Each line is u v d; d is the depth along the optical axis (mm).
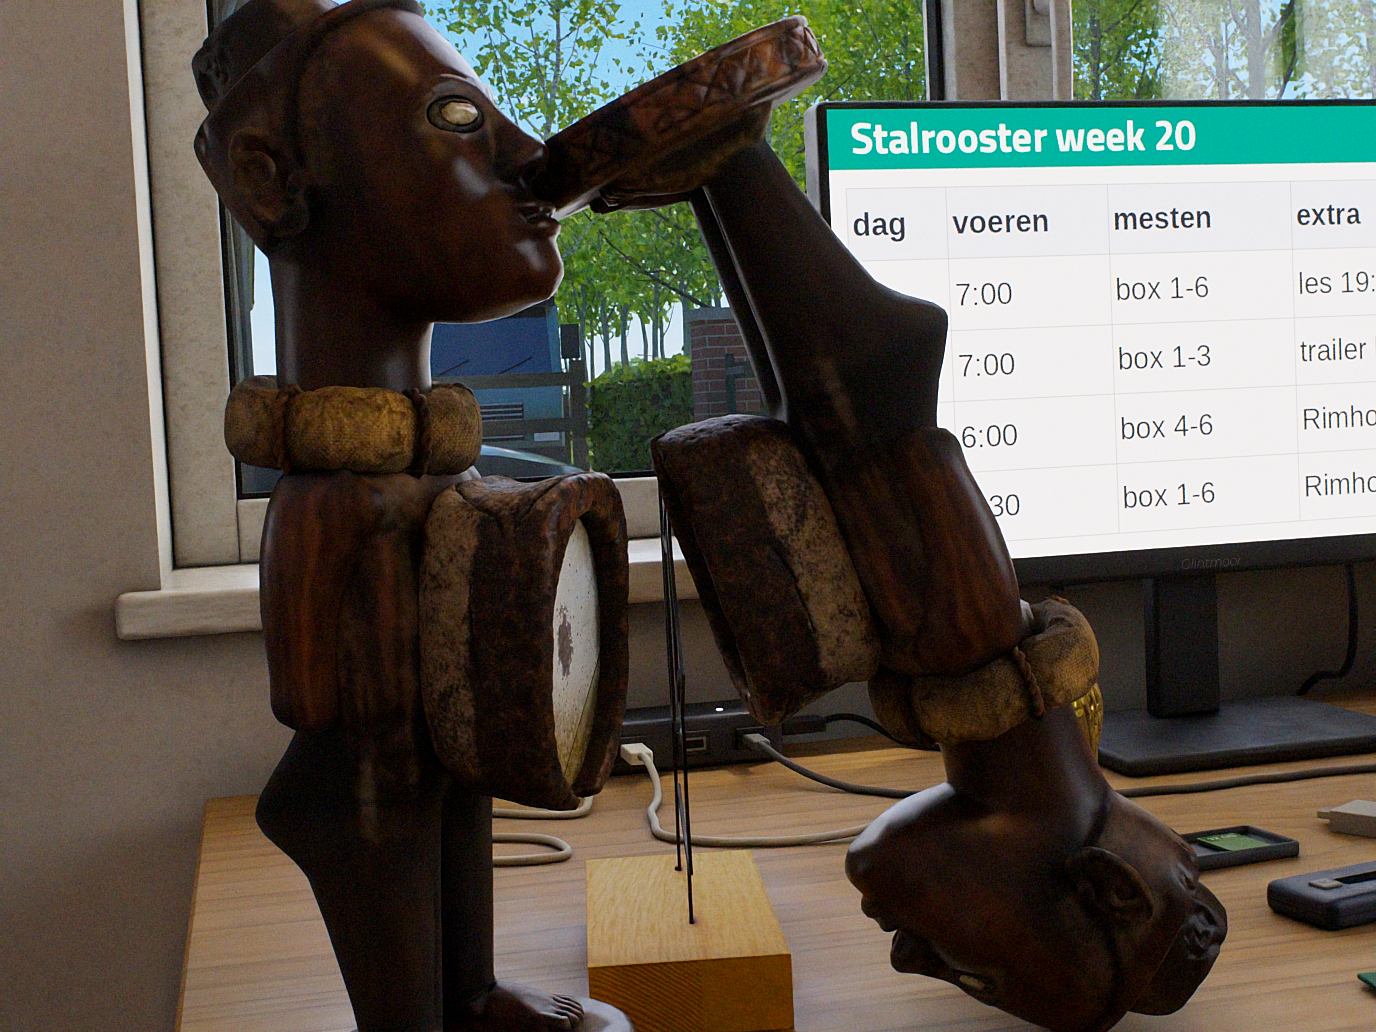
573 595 604
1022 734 646
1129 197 1204
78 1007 1216
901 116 1162
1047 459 1198
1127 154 1202
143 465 1211
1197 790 1084
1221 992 724
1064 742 652
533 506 566
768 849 993
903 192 1165
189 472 1409
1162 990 663
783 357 619
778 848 995
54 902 1210
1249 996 718
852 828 1004
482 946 639
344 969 600
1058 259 1193
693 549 684
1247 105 1223
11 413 1190
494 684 567
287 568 574
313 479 575
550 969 796
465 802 627
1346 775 1111
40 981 1210
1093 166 1197
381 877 587
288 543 573
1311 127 1235
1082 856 634
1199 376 1222
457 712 575
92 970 1218
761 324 625
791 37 602
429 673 580
